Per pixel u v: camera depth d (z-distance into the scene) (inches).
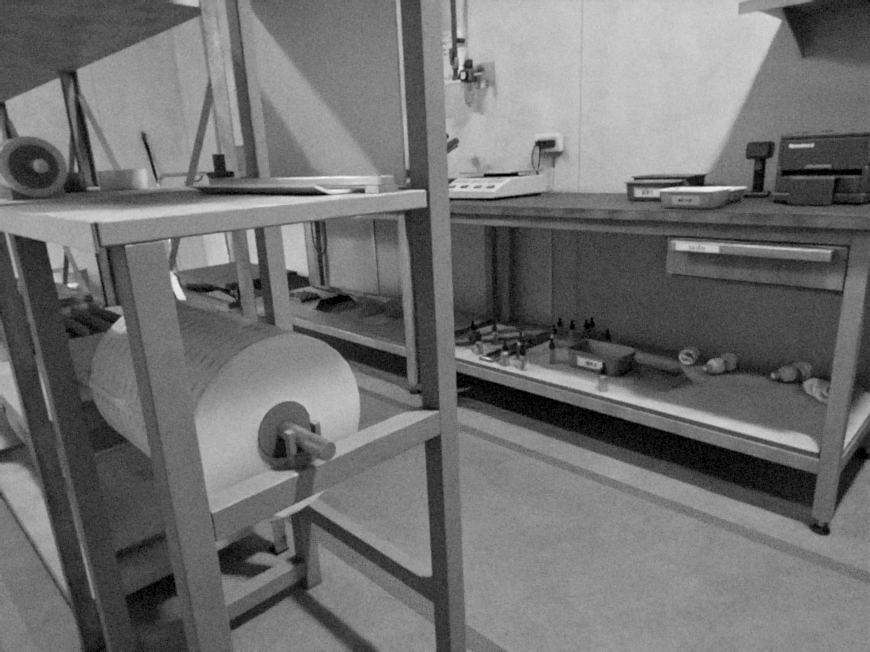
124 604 43.86
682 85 82.17
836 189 60.85
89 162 77.49
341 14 35.81
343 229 143.19
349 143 37.99
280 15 40.00
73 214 26.01
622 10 85.56
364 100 36.10
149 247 23.35
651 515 64.98
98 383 37.58
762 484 69.90
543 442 82.49
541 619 51.21
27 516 61.55
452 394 37.49
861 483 69.18
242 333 31.97
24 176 44.05
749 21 74.91
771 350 81.83
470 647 48.59
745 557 57.71
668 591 53.75
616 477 72.84
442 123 33.16
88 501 40.93
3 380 54.16
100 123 171.56
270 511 29.32
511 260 107.26
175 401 25.08
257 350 30.29
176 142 187.05
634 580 55.32
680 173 85.02
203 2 47.48
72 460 39.80
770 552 58.25
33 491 66.38
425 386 37.34
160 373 24.44
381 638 49.96
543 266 105.09
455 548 40.29
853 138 58.89
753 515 64.16
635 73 86.28
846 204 61.22
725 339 85.84
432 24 31.51
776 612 50.78
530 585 55.30
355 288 145.14
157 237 23.50
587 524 63.93
